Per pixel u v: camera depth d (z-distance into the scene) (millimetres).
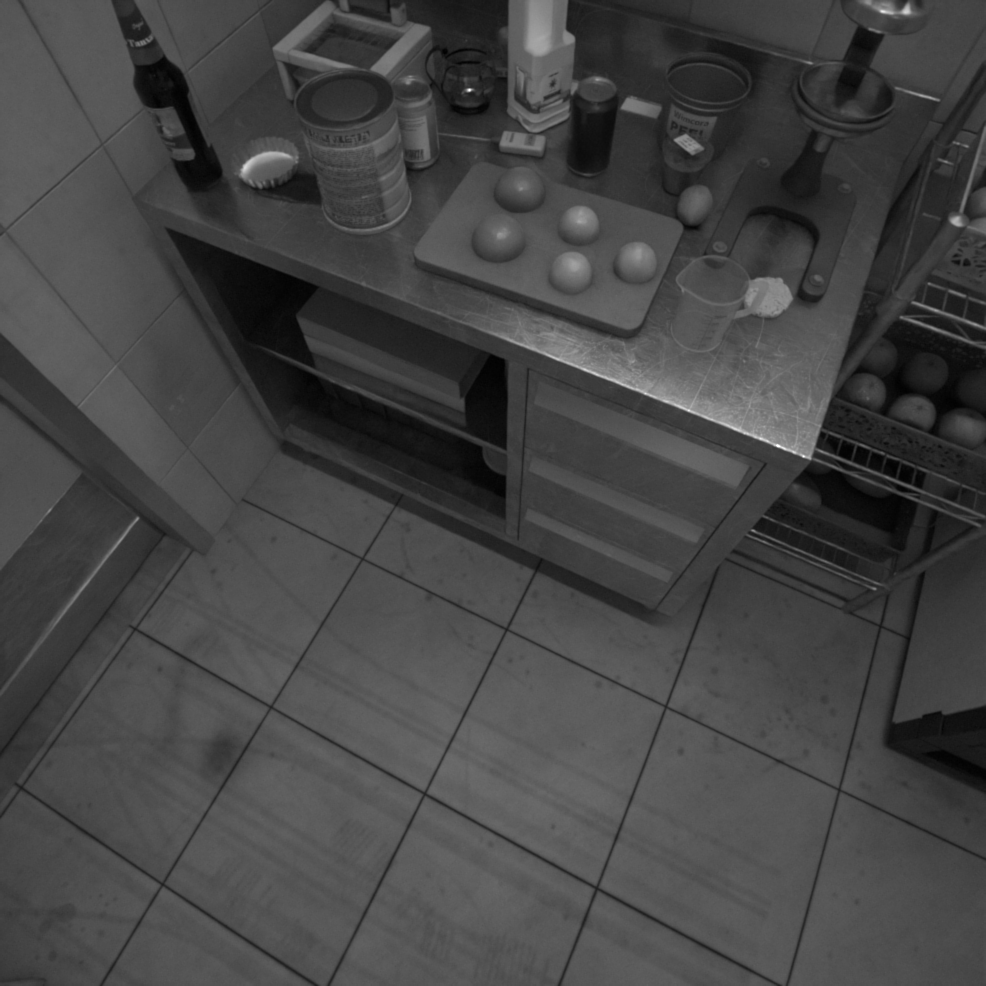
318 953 1254
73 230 964
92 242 1002
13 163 845
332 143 799
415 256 885
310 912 1285
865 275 888
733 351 831
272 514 1673
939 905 1275
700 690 1469
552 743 1423
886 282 1215
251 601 1570
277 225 939
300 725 1444
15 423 1138
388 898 1295
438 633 1532
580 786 1384
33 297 949
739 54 976
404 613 1554
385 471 1513
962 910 1270
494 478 1502
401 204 921
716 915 1276
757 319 854
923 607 1471
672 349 833
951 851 1318
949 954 1238
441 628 1537
